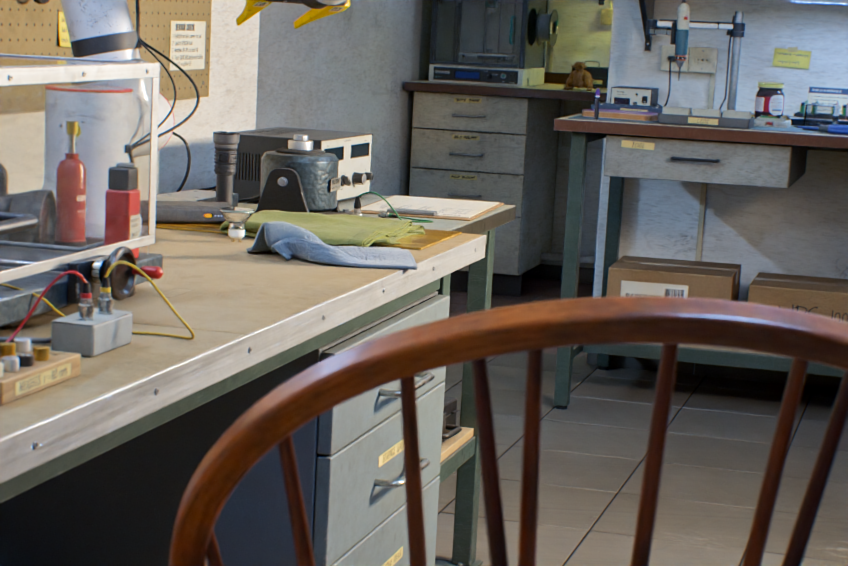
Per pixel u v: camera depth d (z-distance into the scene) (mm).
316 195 3033
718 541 3866
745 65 5484
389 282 2270
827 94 5371
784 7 5425
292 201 3010
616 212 5594
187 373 1679
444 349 996
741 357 5076
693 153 4848
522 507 1057
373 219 2691
